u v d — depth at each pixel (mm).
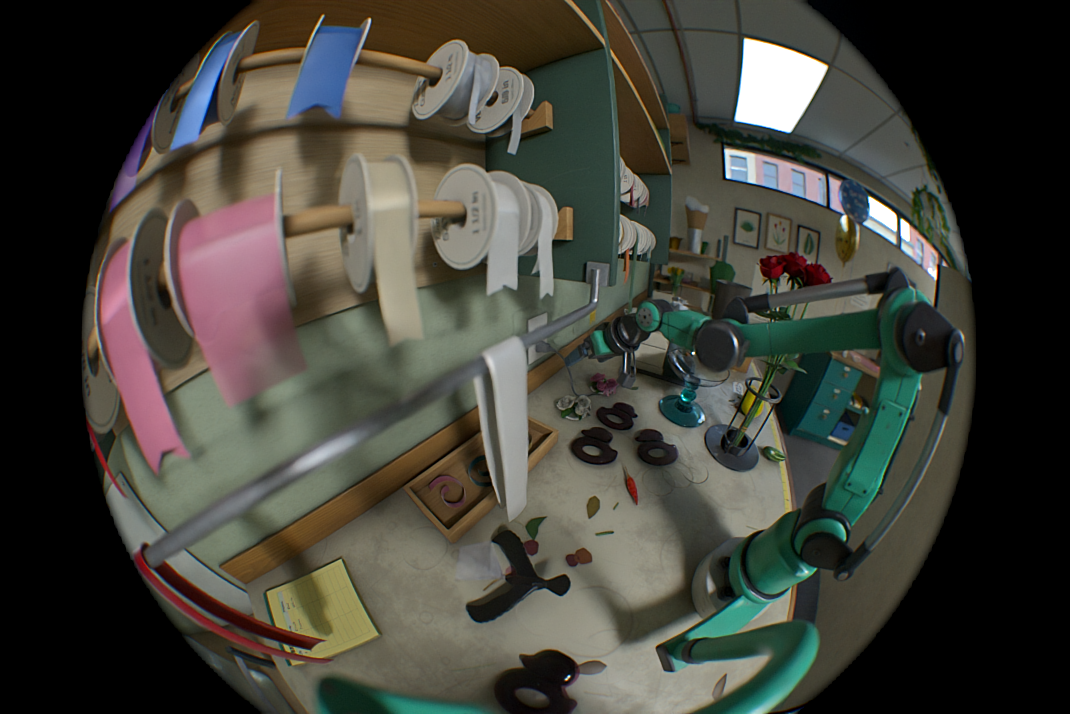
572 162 250
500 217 181
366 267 117
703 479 361
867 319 57
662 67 675
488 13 77
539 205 212
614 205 247
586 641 150
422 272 314
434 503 345
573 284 718
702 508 305
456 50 97
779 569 84
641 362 750
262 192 107
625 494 366
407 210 114
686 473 384
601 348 343
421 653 120
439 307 372
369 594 180
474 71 118
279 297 79
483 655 133
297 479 70
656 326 265
